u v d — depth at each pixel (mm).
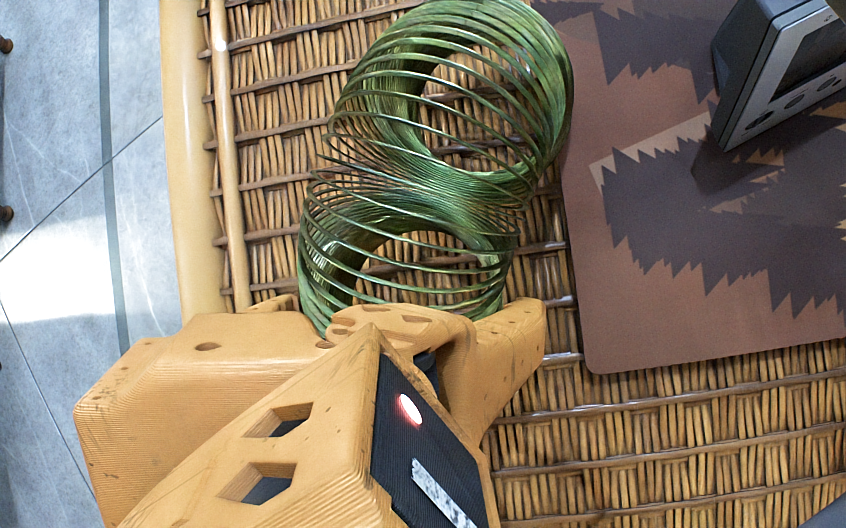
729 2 215
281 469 68
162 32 277
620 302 223
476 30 224
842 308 206
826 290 207
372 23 264
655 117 221
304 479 59
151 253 832
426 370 116
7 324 889
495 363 138
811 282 209
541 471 243
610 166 225
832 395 224
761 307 213
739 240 215
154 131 835
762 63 150
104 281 848
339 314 119
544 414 244
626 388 240
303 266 170
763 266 213
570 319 246
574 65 227
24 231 883
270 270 270
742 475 230
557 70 170
